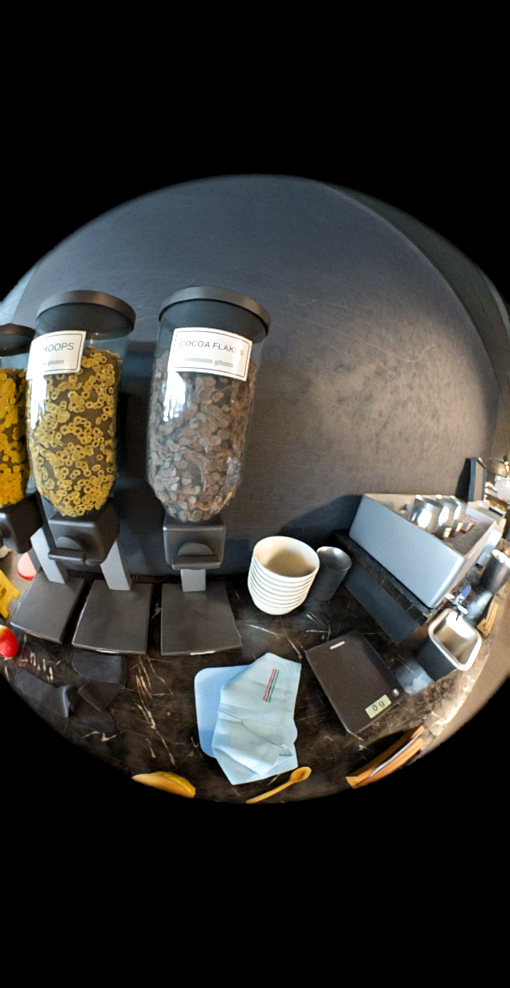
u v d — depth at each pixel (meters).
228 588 0.505
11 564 0.868
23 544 0.195
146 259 0.198
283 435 0.453
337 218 0.203
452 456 0.793
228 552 0.531
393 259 0.298
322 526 0.604
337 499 0.581
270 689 0.249
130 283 0.217
